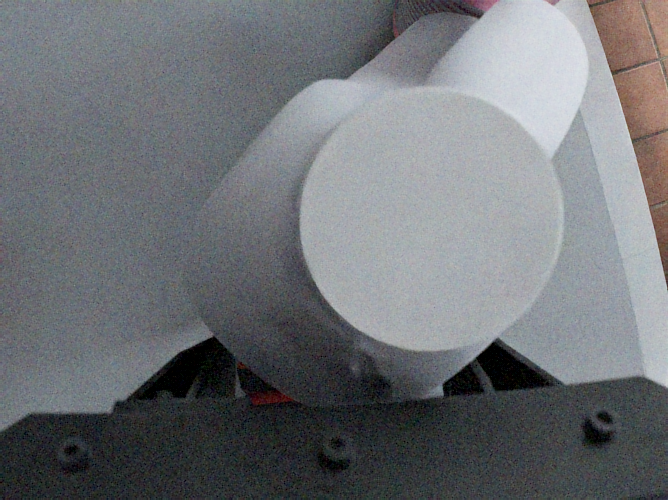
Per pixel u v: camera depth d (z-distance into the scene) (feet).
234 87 1.078
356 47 1.055
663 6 3.386
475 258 0.220
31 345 1.186
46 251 1.149
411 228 0.219
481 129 0.212
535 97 0.287
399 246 0.221
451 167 0.215
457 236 0.219
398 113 0.213
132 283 1.151
